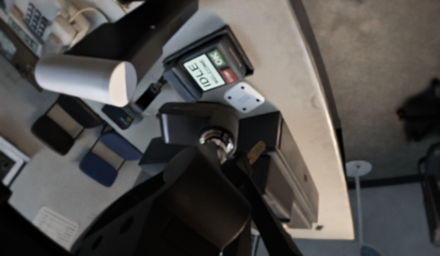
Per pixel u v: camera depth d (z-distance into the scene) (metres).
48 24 0.353
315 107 0.385
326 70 1.253
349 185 2.117
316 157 0.501
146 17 0.223
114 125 0.667
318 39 1.117
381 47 1.010
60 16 0.317
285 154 0.392
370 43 1.019
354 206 1.944
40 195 1.527
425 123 1.259
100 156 2.102
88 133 2.034
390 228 1.584
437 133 1.276
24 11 0.337
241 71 0.332
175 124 0.156
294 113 0.413
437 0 0.695
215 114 0.152
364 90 1.262
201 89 0.376
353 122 1.500
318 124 0.416
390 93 1.203
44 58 0.153
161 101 0.501
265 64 0.347
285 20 0.279
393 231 1.549
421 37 0.867
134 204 0.067
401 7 0.808
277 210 0.378
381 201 1.800
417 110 1.210
